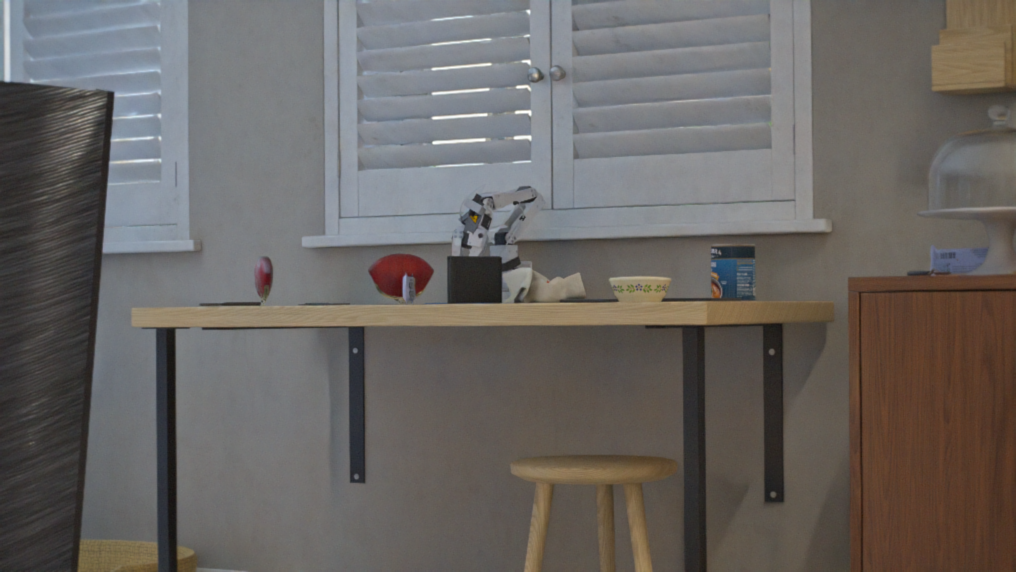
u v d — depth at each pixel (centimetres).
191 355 478.4
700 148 411.9
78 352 128.4
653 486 414.1
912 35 385.4
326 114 458.0
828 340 394.2
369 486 451.3
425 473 443.4
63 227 125.5
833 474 393.5
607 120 421.7
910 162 385.6
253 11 469.0
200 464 476.8
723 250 390.3
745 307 355.4
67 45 501.3
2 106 120.1
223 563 473.1
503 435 433.0
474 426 436.8
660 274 413.4
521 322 360.9
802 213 397.2
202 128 476.9
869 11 390.0
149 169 486.6
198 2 477.7
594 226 418.1
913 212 385.2
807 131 396.8
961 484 332.9
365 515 451.8
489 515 434.8
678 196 412.0
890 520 339.3
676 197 412.3
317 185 459.1
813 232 394.1
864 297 341.9
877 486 340.6
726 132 406.3
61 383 127.7
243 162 470.4
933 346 335.5
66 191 125.1
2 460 125.1
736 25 405.5
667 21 416.5
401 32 448.2
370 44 454.7
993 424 330.1
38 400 126.4
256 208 468.3
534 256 429.1
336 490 456.0
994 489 330.0
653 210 414.4
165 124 483.5
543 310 358.6
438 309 370.2
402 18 450.5
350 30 455.1
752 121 406.4
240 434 470.5
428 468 443.0
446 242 436.9
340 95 456.5
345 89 455.8
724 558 405.7
